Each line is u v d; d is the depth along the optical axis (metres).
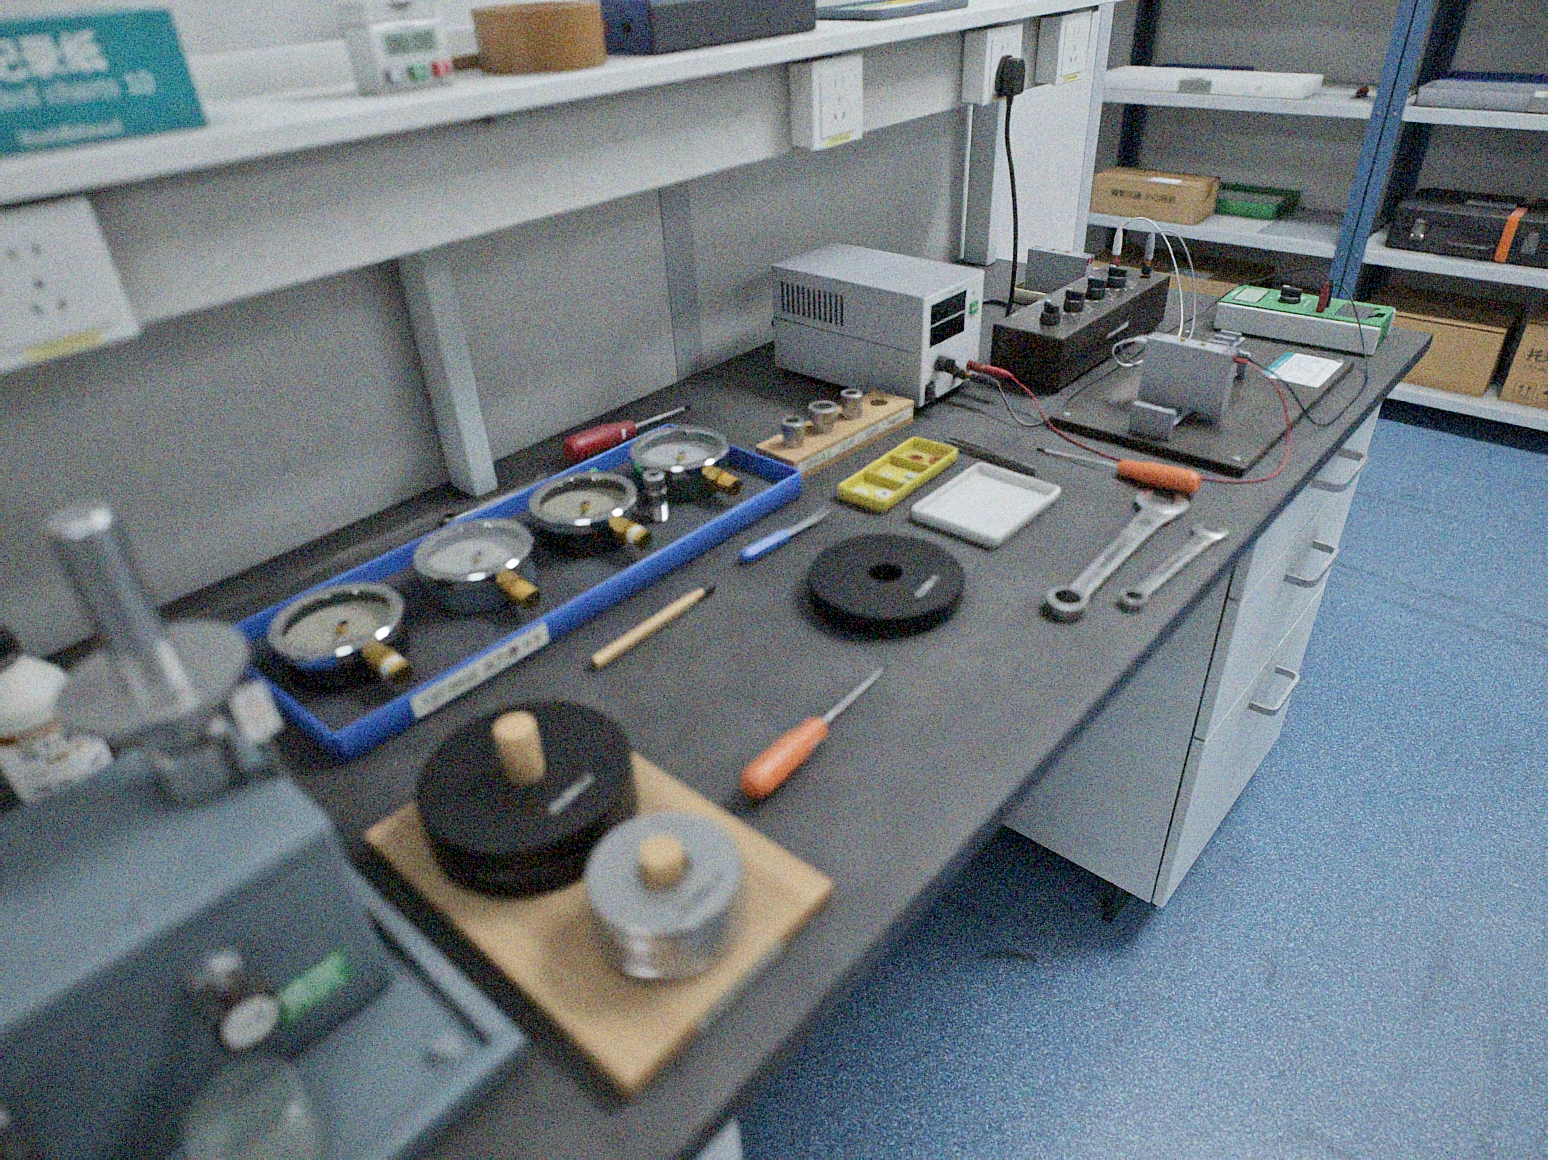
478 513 1.022
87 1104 0.459
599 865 0.583
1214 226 3.199
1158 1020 1.471
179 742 0.504
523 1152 0.511
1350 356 1.342
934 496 1.047
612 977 0.574
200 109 0.663
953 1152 1.327
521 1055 0.543
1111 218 3.365
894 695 0.798
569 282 1.189
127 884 0.476
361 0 0.759
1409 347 1.359
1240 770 1.631
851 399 1.160
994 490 1.068
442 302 0.999
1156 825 1.457
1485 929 1.575
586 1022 0.551
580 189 0.919
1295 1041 1.434
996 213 1.720
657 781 0.704
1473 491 2.718
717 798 0.713
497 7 0.873
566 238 1.165
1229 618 1.235
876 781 0.720
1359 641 2.195
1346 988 1.500
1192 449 1.108
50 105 0.608
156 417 0.902
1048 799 1.583
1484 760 1.879
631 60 0.903
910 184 1.624
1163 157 3.589
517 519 1.047
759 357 1.435
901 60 1.194
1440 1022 1.449
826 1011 0.588
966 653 0.840
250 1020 0.462
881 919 0.620
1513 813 1.769
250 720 0.507
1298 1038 1.438
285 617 0.835
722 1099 0.530
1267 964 1.540
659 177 0.982
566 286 1.188
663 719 0.786
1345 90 2.973
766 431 1.225
